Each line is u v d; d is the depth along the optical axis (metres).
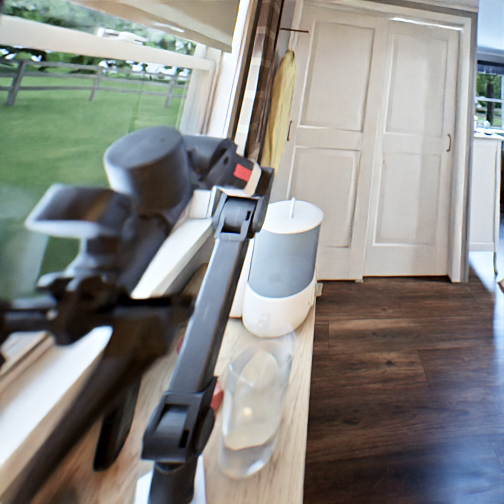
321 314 1.600
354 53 2.162
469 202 2.123
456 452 1.041
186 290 0.784
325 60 2.111
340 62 2.130
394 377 1.290
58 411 0.410
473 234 2.198
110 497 0.396
